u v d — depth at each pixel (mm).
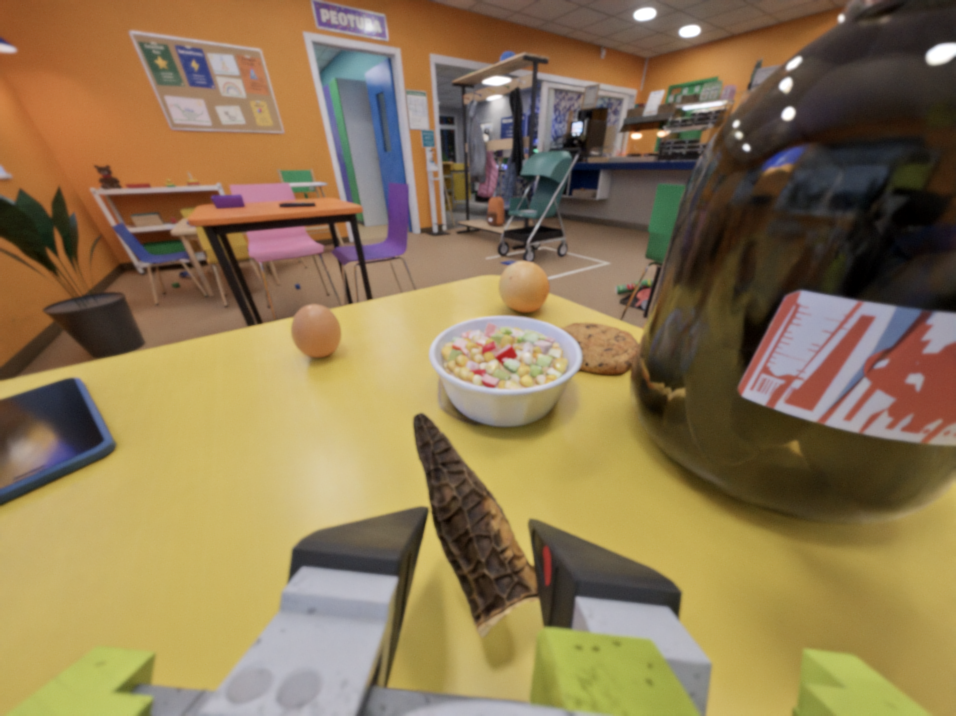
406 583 90
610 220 5315
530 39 4684
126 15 2710
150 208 3261
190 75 3033
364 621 65
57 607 142
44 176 2539
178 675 122
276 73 3360
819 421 127
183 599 144
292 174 3636
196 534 170
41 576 153
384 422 242
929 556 156
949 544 160
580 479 196
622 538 165
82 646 130
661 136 6265
